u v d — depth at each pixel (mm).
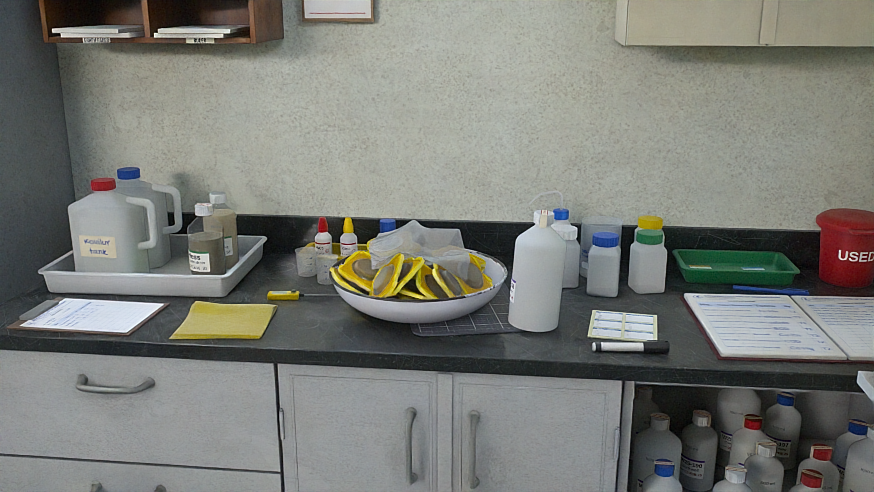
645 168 1896
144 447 1569
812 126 1827
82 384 1521
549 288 1498
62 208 2014
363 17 1855
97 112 2018
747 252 1880
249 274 1850
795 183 1865
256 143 1991
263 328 1540
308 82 1936
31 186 1888
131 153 2037
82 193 2081
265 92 1954
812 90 1807
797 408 1989
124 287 1714
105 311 1624
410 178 1969
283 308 1649
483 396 1455
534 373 1417
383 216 2003
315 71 1927
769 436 1869
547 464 1476
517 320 1525
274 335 1518
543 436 1462
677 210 1913
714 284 1777
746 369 1374
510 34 1851
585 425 1447
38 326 1551
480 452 1486
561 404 1441
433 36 1873
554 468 1477
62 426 1578
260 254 1936
